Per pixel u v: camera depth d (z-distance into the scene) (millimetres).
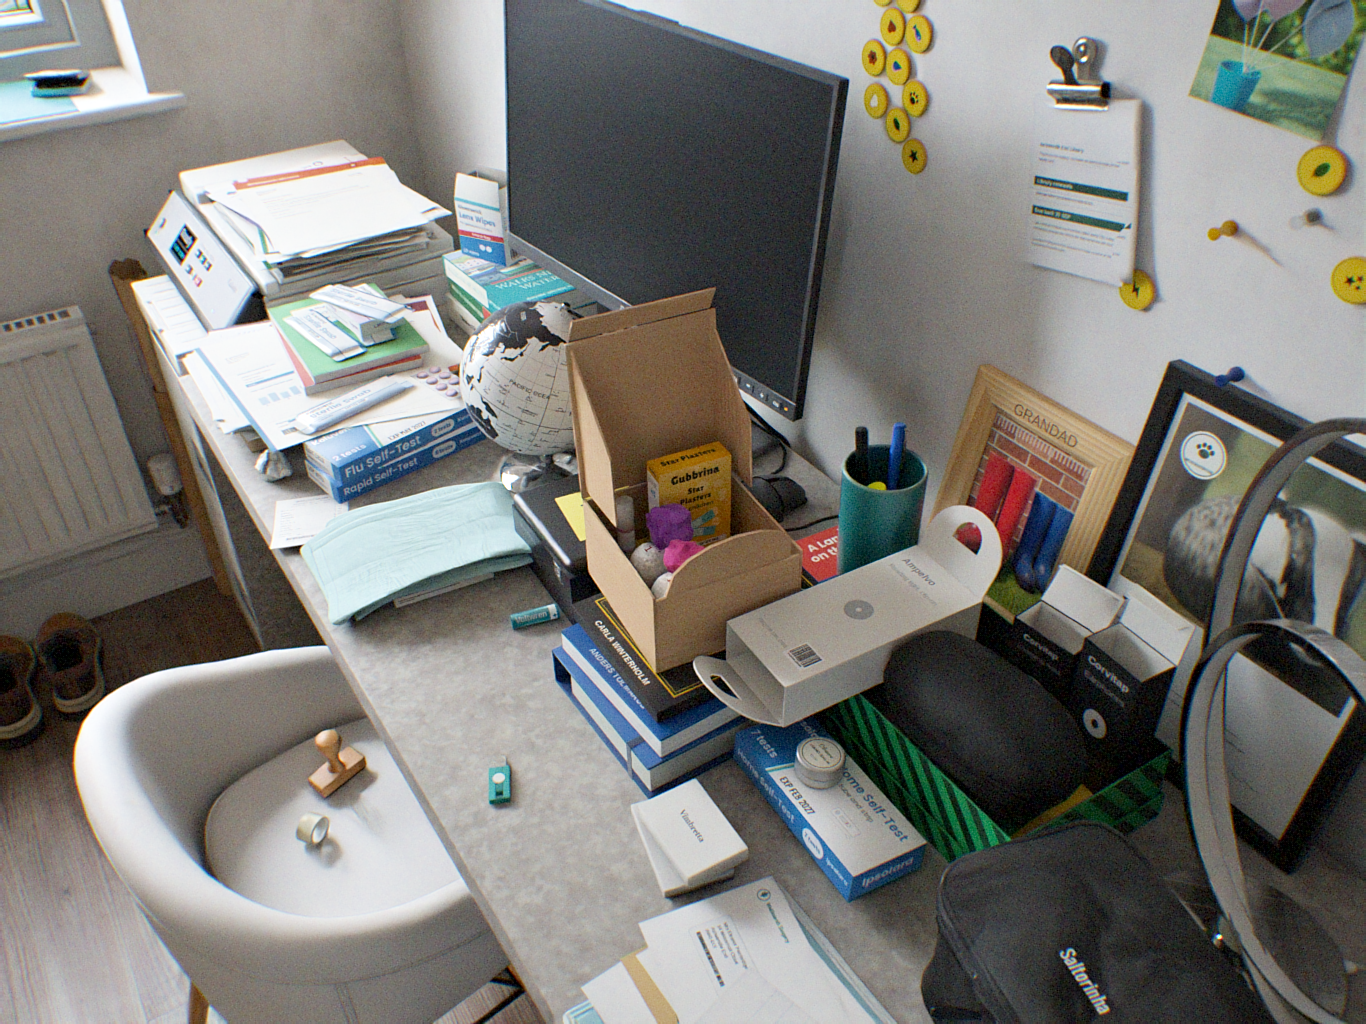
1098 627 924
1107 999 700
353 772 1366
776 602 992
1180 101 842
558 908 901
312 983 1032
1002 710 865
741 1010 817
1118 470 983
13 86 1963
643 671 994
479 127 1943
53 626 2219
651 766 960
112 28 2005
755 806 974
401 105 2162
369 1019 1095
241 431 1396
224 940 1011
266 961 1013
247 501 1362
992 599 1126
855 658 940
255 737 1392
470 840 953
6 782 1997
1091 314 976
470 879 938
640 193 1233
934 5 1009
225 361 1500
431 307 1611
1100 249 935
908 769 939
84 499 2134
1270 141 796
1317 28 745
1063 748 842
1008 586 1108
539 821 967
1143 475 947
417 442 1370
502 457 1399
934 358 1163
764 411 1474
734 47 1054
